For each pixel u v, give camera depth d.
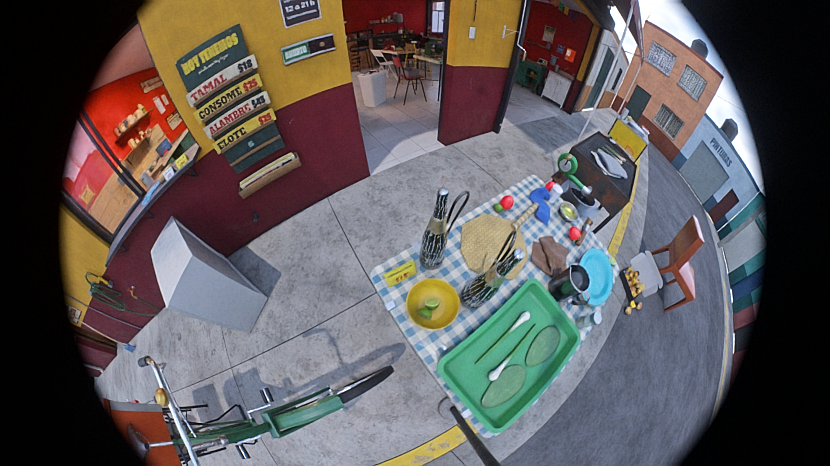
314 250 1.478
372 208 1.690
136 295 0.627
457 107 1.795
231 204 1.155
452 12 0.946
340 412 0.870
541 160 2.127
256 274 1.348
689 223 0.673
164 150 1.327
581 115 3.501
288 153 1.226
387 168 1.962
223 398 0.736
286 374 0.968
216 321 0.780
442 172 1.927
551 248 0.584
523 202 0.722
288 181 1.395
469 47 1.244
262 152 1.055
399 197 1.752
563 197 1.501
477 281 0.410
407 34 4.180
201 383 0.738
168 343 0.815
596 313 0.395
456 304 0.486
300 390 0.921
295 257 1.443
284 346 1.074
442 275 0.572
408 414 0.887
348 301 1.277
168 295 0.470
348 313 1.233
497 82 1.740
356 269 1.401
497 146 2.220
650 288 0.972
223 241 1.292
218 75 0.498
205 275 0.696
